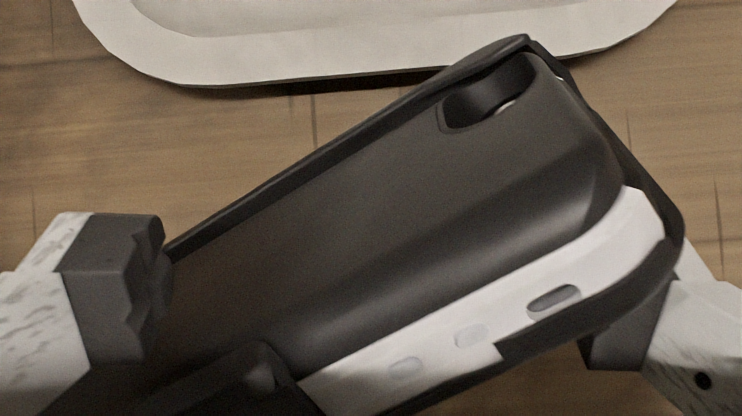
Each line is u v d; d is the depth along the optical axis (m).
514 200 0.078
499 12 0.162
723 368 0.082
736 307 0.081
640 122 0.179
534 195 0.077
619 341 0.093
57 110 0.188
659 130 0.179
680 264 0.089
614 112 0.180
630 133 0.179
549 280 0.076
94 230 0.093
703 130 0.178
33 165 0.187
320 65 0.164
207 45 0.165
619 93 0.180
